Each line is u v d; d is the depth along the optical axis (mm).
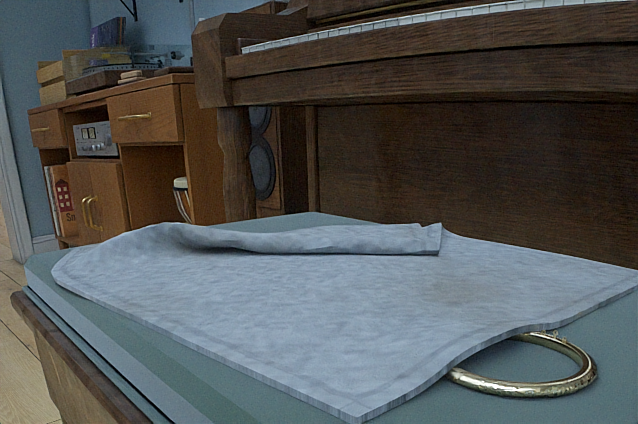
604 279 363
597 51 505
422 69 664
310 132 1197
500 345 268
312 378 228
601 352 259
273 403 218
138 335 291
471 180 947
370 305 313
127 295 344
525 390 214
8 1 2363
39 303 454
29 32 2478
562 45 530
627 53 485
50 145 2229
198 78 1002
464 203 974
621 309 318
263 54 855
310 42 771
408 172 1044
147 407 280
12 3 2378
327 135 1172
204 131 1457
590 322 297
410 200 1064
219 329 283
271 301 324
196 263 415
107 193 1899
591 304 313
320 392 217
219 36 914
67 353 365
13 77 2515
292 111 1332
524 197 883
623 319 302
